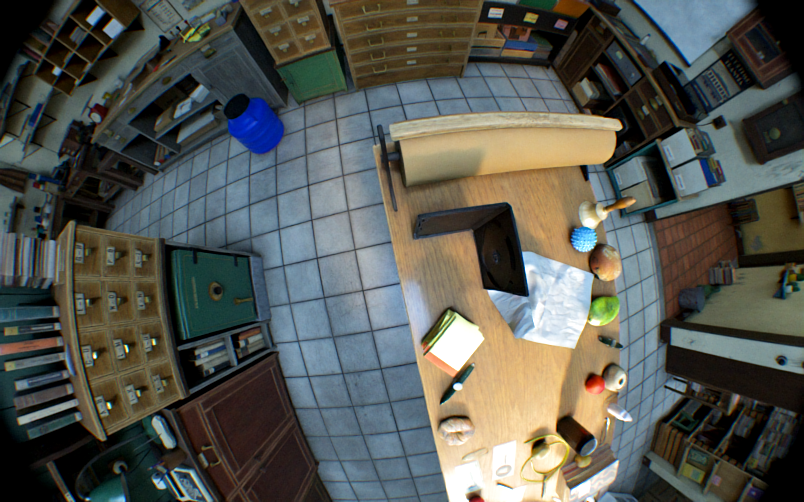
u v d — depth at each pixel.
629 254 1.389
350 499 1.226
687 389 0.919
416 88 1.566
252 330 1.221
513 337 0.451
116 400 0.277
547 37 1.352
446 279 0.468
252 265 1.309
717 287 1.054
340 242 1.448
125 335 0.397
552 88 1.564
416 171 0.348
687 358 0.992
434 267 0.471
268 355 1.287
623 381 0.373
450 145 0.325
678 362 1.091
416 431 1.303
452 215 0.322
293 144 1.536
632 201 0.321
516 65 1.595
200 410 0.600
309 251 1.447
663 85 0.643
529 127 0.320
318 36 0.993
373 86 1.578
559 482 0.380
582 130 0.320
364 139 1.521
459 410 0.436
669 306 1.317
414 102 1.550
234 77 1.063
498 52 1.451
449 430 0.406
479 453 0.420
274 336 1.392
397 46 1.182
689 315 1.160
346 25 0.936
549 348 0.445
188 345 0.673
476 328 0.432
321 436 1.306
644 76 0.739
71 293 0.225
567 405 0.425
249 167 1.530
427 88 1.564
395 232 0.480
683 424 0.951
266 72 1.185
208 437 0.569
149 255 0.571
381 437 1.302
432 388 0.444
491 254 0.395
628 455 1.146
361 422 1.318
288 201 1.487
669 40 0.512
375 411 1.327
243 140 1.280
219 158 1.555
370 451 1.288
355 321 1.395
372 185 1.482
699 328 0.863
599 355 0.436
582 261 0.464
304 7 0.758
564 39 1.188
